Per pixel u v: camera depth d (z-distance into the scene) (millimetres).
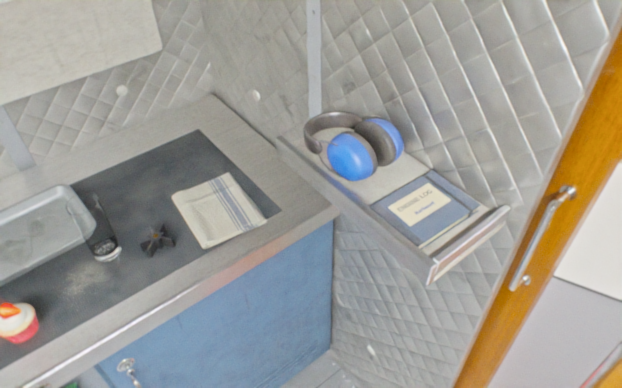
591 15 514
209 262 1029
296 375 1738
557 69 572
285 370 1557
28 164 1258
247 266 1045
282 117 1214
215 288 1015
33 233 1089
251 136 1346
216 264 1025
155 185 1203
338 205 786
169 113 1435
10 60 1084
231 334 1207
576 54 545
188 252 1046
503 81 640
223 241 1067
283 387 1707
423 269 667
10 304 958
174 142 1328
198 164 1259
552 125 610
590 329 1064
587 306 1025
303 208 1140
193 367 1179
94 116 1302
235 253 1045
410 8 713
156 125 1392
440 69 719
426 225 723
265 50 1128
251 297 1169
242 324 1214
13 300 965
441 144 791
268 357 1418
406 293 1109
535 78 600
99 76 1250
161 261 1029
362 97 906
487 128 698
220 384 1320
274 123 1268
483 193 763
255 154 1289
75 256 1043
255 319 1242
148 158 1280
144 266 1021
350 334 1516
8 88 1113
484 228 701
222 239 1063
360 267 1242
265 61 1153
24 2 1039
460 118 731
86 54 1182
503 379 1355
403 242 683
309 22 932
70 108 1248
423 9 694
